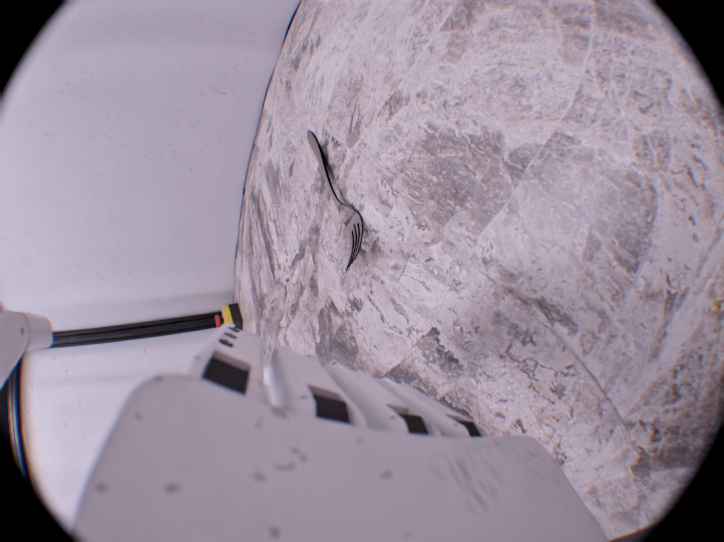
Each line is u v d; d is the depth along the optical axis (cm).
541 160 10.0
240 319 71.8
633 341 6.7
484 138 12.3
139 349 62.0
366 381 7.6
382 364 21.6
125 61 21.1
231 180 53.7
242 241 61.0
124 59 20.6
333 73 23.2
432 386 17.2
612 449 6.4
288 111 33.1
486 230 13.2
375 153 19.6
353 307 24.2
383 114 18.3
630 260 6.9
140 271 55.0
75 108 19.5
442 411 6.5
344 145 22.8
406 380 19.3
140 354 61.2
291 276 35.8
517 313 12.0
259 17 29.5
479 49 10.8
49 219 27.2
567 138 8.6
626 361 6.9
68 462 21.7
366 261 22.0
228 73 35.2
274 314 44.5
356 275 23.3
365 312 22.8
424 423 5.2
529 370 11.4
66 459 21.8
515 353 12.1
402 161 17.5
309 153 28.5
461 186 14.1
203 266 67.2
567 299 9.7
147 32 19.7
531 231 11.1
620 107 5.8
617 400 6.9
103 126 26.3
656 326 5.7
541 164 10.0
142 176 39.7
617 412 6.8
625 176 6.6
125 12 13.8
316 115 26.6
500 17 8.9
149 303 63.1
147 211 45.2
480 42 10.6
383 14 16.0
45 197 24.1
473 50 11.2
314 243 29.2
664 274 5.4
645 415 5.3
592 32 5.1
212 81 34.8
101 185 34.0
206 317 78.6
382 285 20.7
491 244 13.0
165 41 23.2
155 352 64.6
